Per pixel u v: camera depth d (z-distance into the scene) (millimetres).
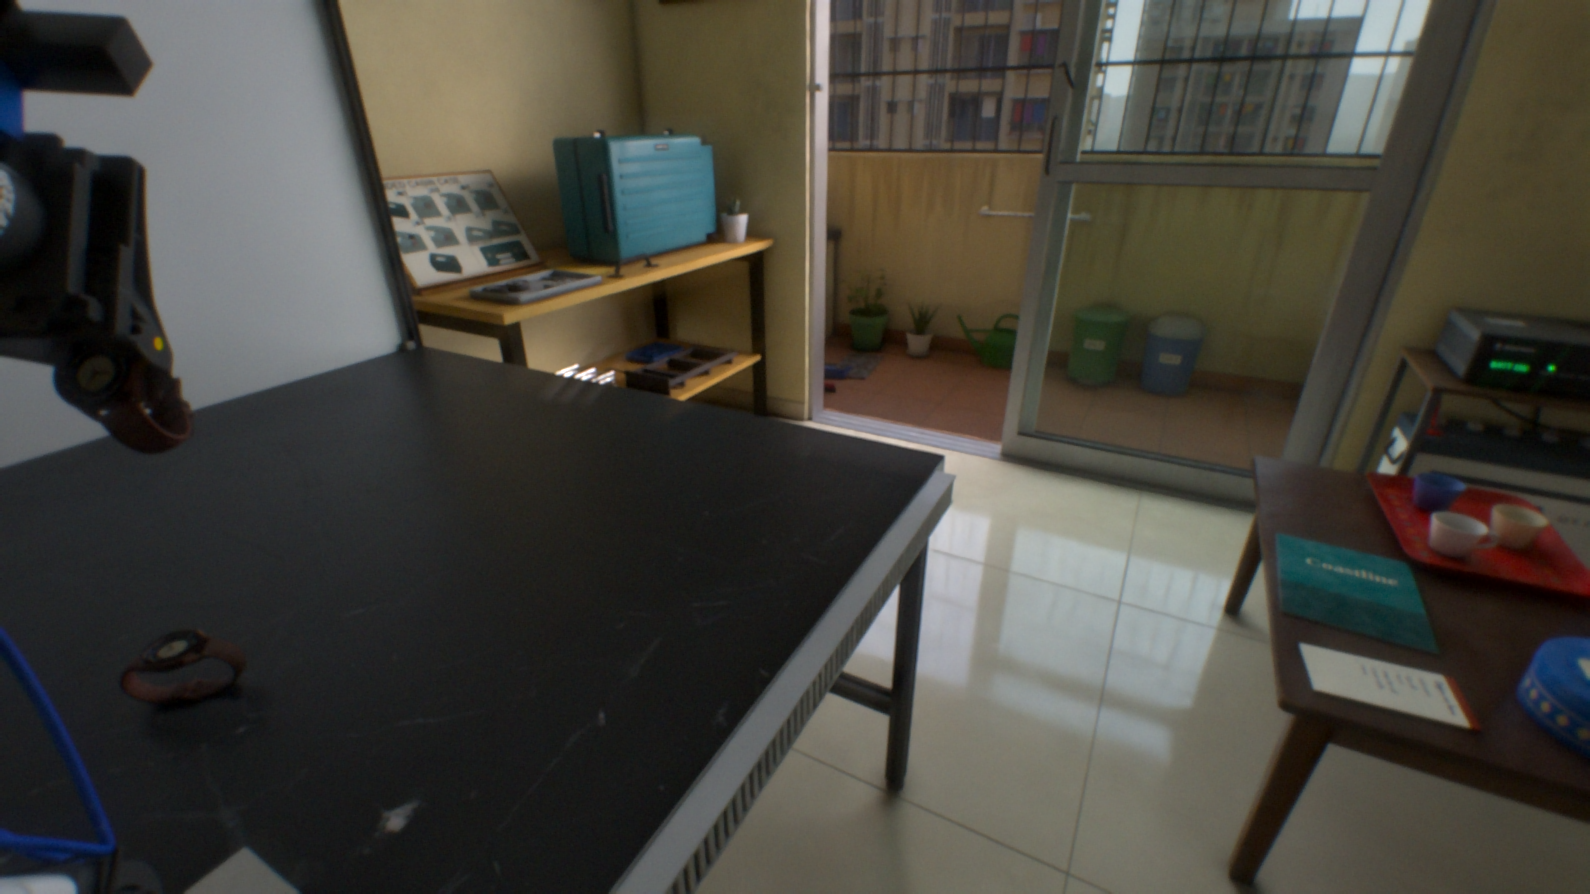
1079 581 1916
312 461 1045
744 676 631
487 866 473
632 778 535
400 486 970
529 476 994
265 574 784
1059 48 2040
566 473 1001
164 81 1111
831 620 705
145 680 635
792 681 629
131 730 582
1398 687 983
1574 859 1174
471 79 2117
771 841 1236
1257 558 1694
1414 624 1105
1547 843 1204
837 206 3827
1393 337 1887
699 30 2525
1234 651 1660
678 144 2284
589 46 2481
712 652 660
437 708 601
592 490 954
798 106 2452
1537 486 1628
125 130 1082
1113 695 1538
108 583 771
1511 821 1246
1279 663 1037
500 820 504
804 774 1361
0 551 830
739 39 2464
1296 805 1288
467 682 629
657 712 594
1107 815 1275
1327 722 953
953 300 3710
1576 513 1610
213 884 450
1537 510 1374
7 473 1019
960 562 2003
